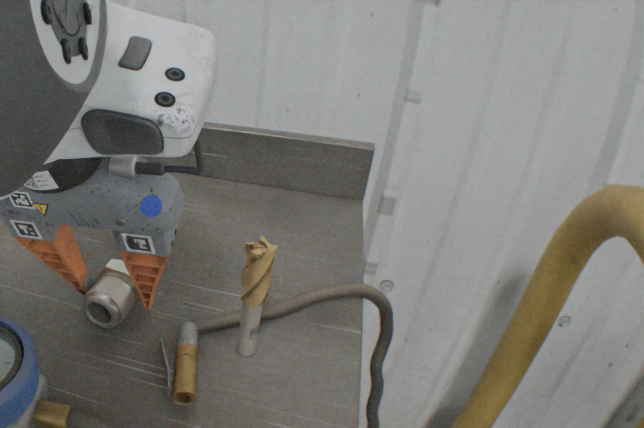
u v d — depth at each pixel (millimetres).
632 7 351
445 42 454
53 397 329
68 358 357
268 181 538
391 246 584
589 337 521
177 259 445
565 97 423
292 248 448
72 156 216
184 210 511
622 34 369
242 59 546
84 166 261
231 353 352
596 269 486
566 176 459
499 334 579
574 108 425
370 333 657
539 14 402
